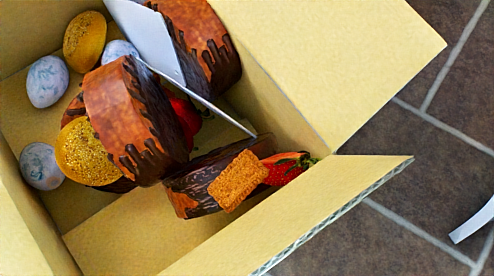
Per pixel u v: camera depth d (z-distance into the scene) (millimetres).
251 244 358
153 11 516
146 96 486
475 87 673
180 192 488
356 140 640
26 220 441
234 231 408
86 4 642
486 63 688
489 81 677
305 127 479
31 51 646
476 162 632
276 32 482
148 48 600
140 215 572
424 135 644
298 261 580
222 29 509
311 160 470
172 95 620
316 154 493
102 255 556
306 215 349
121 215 570
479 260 585
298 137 509
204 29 502
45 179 552
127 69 472
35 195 574
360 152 634
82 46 606
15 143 609
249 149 480
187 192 481
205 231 575
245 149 467
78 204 596
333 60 457
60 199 598
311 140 484
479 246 591
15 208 430
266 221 386
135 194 578
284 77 478
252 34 494
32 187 590
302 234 322
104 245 559
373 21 442
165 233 570
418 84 673
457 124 651
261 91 527
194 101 651
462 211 607
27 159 556
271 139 505
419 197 613
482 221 519
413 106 660
